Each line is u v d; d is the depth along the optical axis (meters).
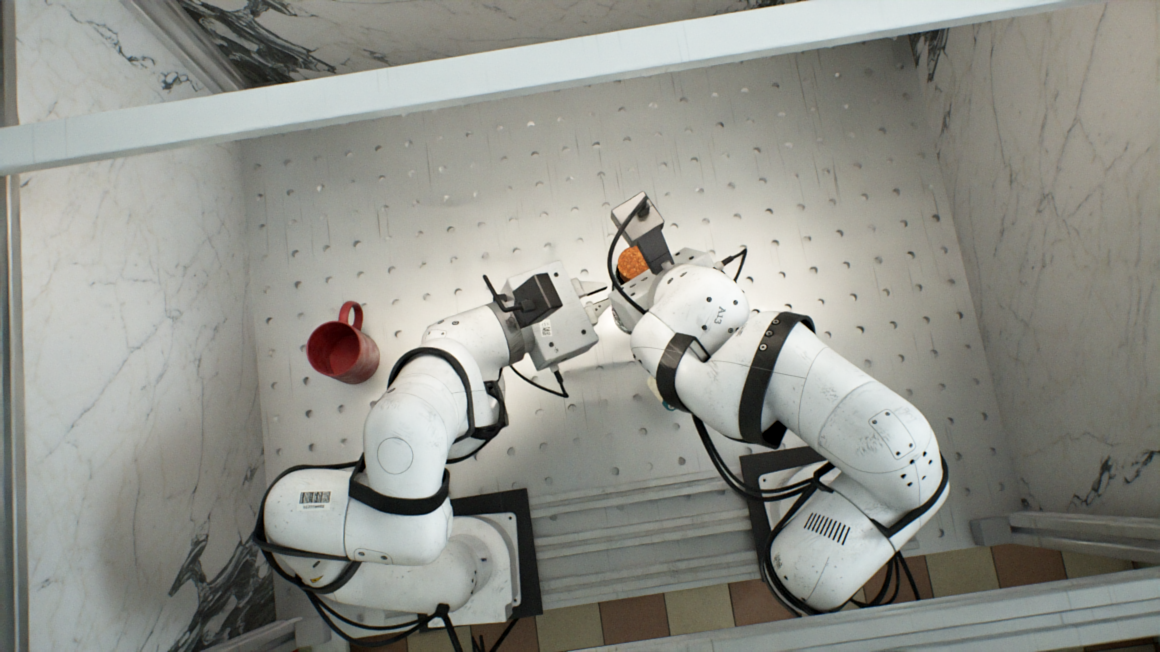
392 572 0.900
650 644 0.623
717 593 1.872
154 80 1.087
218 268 1.192
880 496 0.681
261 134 0.680
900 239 1.268
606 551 1.204
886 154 1.294
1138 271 0.868
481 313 0.933
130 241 0.968
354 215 1.327
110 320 0.903
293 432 1.256
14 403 0.680
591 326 0.977
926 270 1.258
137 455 0.915
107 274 0.911
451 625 0.905
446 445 0.725
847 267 1.276
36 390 0.767
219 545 1.070
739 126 1.313
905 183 1.284
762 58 1.332
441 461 0.720
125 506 0.878
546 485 1.224
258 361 1.278
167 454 0.977
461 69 0.670
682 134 1.315
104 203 0.926
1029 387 1.120
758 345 0.726
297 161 1.336
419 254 1.298
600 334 1.262
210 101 0.675
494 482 1.229
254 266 1.307
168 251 1.054
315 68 1.310
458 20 1.238
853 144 1.299
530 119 1.331
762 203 1.288
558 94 1.337
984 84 1.117
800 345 0.715
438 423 0.717
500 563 1.099
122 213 0.960
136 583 0.877
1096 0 0.666
